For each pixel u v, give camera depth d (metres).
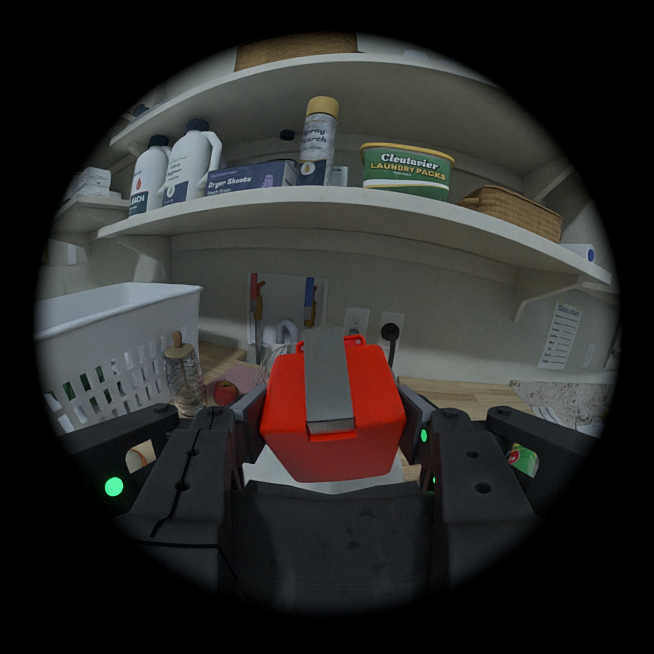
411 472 0.303
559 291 0.316
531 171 0.337
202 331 0.747
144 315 0.304
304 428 0.068
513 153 0.308
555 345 0.517
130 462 0.161
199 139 0.323
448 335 0.597
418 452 0.060
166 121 0.293
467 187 0.458
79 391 0.170
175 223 0.405
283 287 0.638
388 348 0.637
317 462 0.083
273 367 0.099
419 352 0.628
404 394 0.080
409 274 0.571
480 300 0.548
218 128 0.393
